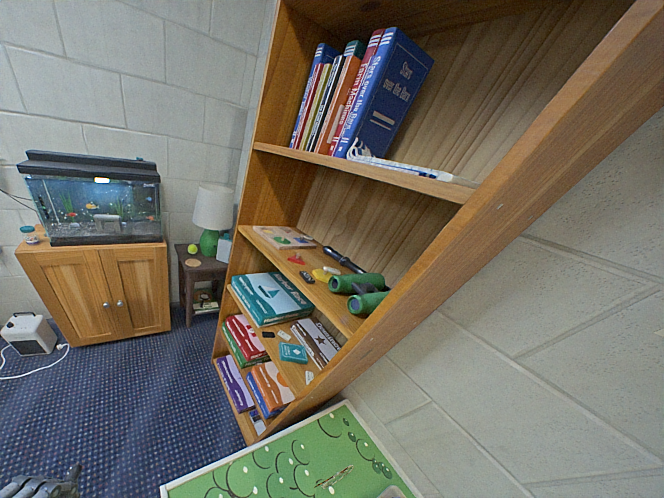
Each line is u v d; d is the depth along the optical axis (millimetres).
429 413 510
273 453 576
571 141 181
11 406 965
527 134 167
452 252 254
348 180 607
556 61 268
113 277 1024
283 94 511
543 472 344
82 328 1166
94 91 792
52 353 1225
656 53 139
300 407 620
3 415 929
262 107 515
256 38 862
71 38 679
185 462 936
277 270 992
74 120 827
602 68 132
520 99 303
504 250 358
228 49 855
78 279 963
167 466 911
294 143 542
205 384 1263
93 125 863
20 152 824
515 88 305
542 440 342
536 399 344
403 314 363
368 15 374
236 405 1098
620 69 136
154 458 925
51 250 832
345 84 398
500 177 186
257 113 526
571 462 315
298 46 453
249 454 565
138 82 825
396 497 515
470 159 368
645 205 237
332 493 521
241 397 1115
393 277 536
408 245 491
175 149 1047
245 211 711
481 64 332
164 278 1154
